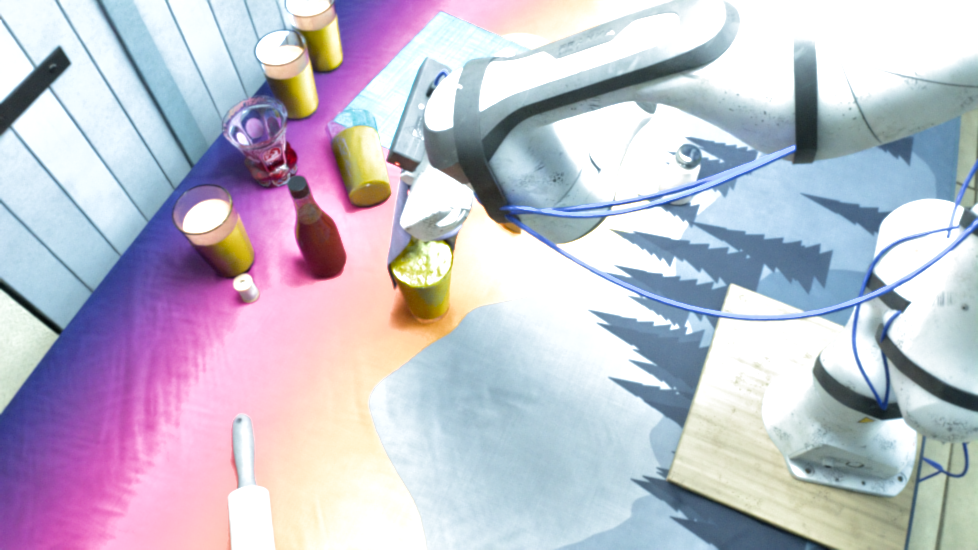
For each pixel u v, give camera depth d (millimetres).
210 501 901
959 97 370
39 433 941
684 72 423
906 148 1216
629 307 1050
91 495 900
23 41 896
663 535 885
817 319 1027
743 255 1098
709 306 1052
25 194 995
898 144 1220
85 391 974
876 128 400
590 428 957
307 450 937
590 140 564
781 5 417
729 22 412
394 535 883
